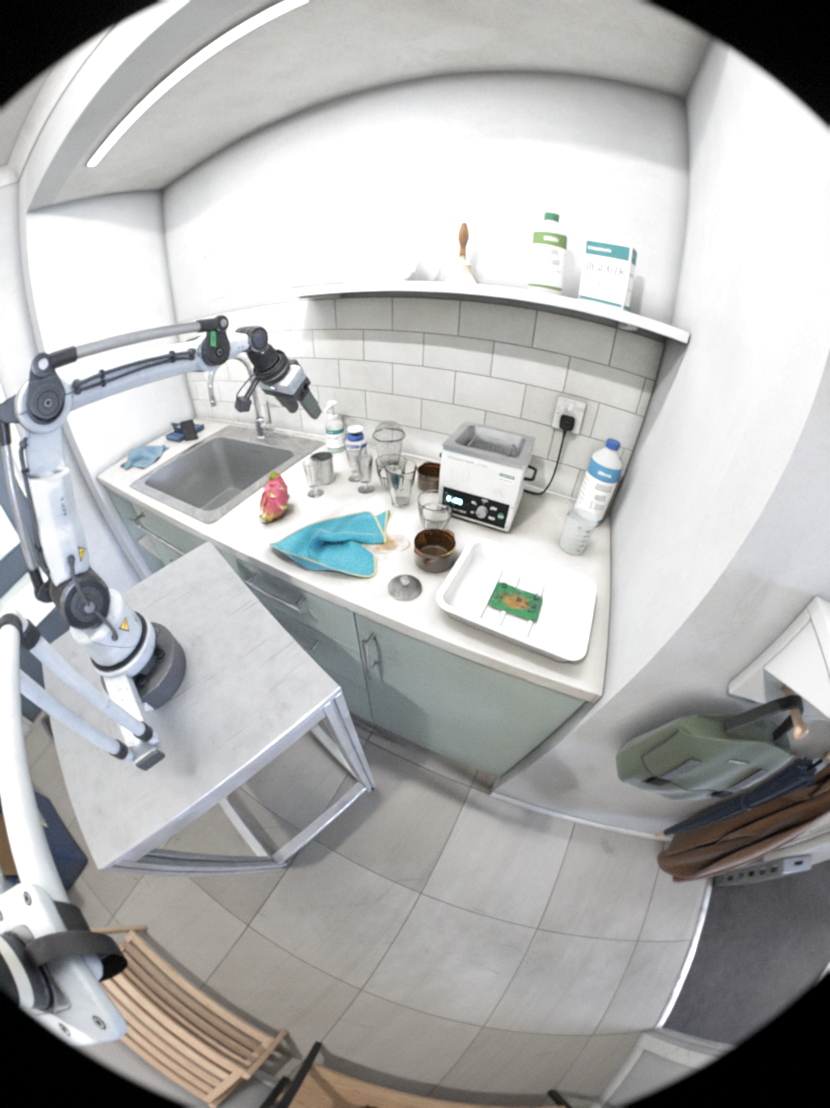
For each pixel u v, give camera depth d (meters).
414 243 0.687
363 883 0.834
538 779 0.805
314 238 0.760
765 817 0.338
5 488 0.816
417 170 0.539
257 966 0.527
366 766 0.840
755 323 0.210
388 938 0.676
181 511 0.884
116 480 1.059
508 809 1.036
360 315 0.877
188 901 0.668
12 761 0.066
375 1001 0.471
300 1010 0.406
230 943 0.579
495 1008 0.425
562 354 0.721
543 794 0.880
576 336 0.675
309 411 0.640
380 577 0.710
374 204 0.640
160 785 0.339
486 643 0.592
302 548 0.771
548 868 0.842
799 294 0.118
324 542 0.786
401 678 0.826
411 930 0.701
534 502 0.927
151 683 0.415
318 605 0.781
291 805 1.038
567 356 0.717
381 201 0.629
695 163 0.226
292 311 0.949
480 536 0.812
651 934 0.522
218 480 1.375
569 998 0.400
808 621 0.209
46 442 0.251
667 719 0.432
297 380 0.564
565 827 0.955
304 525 0.837
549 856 0.877
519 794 0.965
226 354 0.411
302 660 0.518
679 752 0.349
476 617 0.580
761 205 0.114
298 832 0.961
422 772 1.162
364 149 0.524
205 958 0.499
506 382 0.833
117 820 0.281
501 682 0.641
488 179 0.503
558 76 0.217
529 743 0.766
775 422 0.194
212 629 0.551
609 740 0.538
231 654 0.517
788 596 0.229
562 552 0.773
